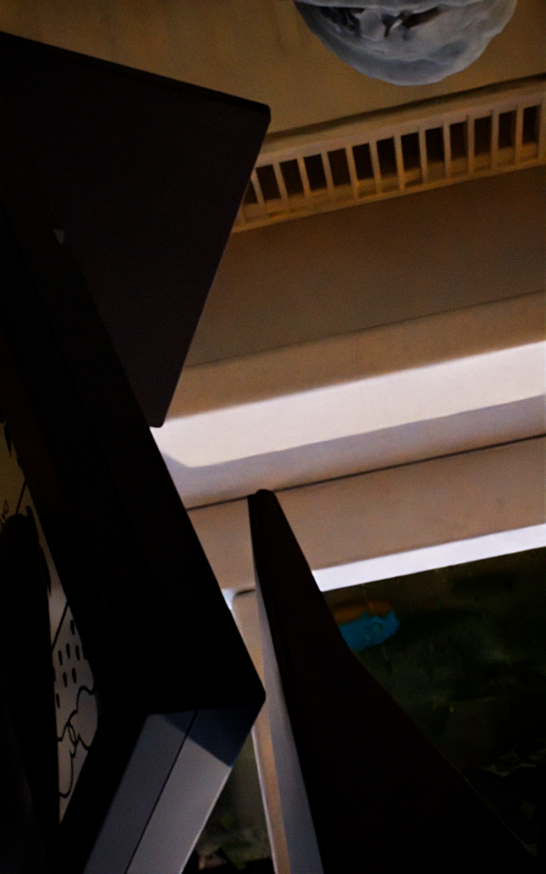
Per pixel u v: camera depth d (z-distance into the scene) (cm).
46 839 15.2
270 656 14.6
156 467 16.3
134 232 24.8
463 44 23.8
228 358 76.9
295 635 14.0
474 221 82.8
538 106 73.9
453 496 89.2
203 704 13.9
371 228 83.5
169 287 25.6
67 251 19.0
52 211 19.6
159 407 27.3
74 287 18.4
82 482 15.6
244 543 89.9
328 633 14.0
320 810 12.2
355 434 83.3
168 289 25.6
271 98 73.4
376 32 22.5
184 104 23.3
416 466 90.1
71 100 23.2
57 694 17.0
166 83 23.2
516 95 71.5
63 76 22.9
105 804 14.6
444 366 75.7
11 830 13.5
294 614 14.3
